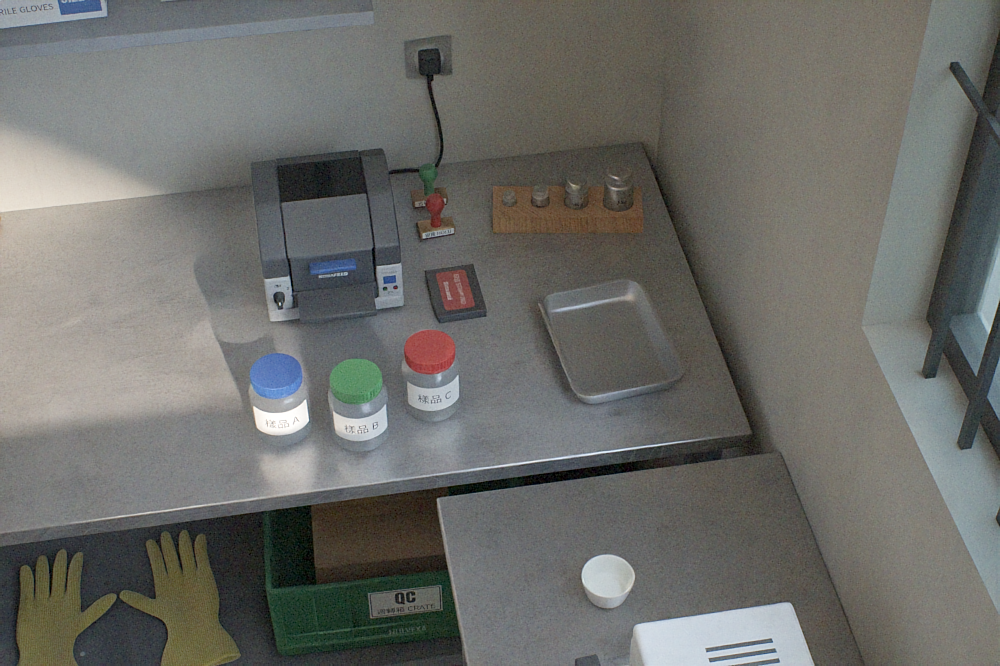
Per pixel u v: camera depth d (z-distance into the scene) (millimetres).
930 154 1710
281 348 2426
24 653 2875
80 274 2546
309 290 2427
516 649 2038
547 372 2389
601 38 2622
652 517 2191
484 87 2650
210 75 2542
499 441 2291
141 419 2323
